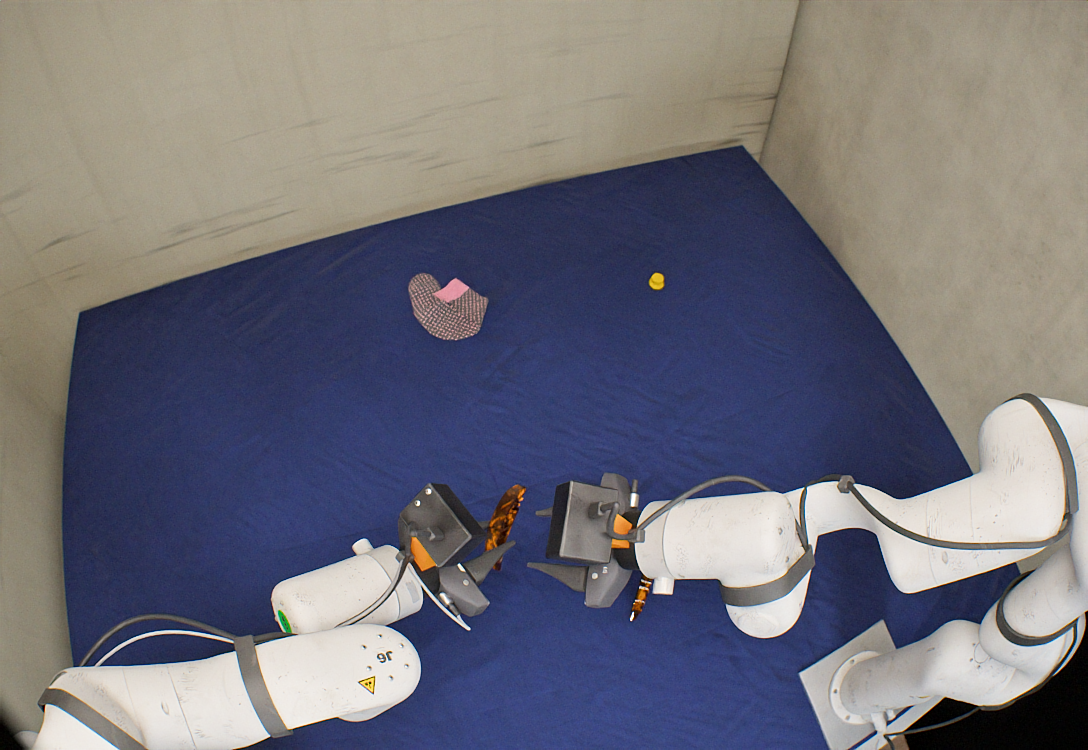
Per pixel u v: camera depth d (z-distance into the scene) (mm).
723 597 476
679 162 1426
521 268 1219
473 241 1266
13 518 1050
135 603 769
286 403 1029
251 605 795
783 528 446
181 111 1010
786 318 1131
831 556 828
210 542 857
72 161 969
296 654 382
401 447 980
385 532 887
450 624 795
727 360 1075
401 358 1090
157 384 1047
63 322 1242
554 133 1373
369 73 1111
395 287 1193
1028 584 372
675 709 699
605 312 1148
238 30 941
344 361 1086
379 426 1004
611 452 971
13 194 943
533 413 1019
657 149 1511
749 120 1530
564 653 766
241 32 946
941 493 379
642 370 1067
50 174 961
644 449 972
